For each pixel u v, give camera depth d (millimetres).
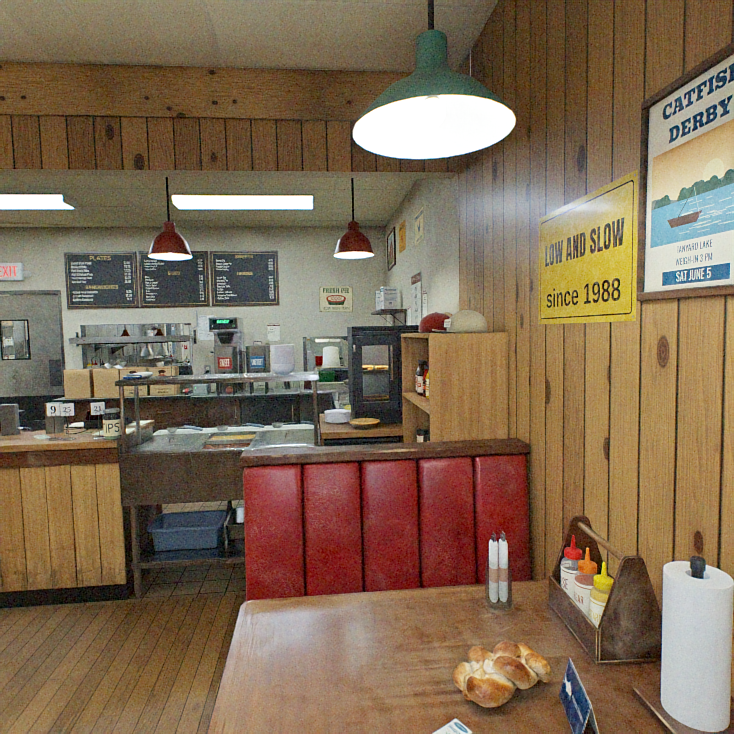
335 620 1402
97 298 5671
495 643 1284
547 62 1844
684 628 977
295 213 5217
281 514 1968
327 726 1026
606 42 1480
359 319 5988
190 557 3045
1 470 2875
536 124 1947
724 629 957
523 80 2052
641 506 1381
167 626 2716
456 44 2635
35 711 2118
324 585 1978
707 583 971
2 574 2914
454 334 2253
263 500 1963
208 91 2806
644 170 1303
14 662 2442
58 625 2748
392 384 3165
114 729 2011
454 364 2262
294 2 2272
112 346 9149
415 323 4316
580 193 1646
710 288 1097
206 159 2846
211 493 2973
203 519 3384
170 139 2821
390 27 2477
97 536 2951
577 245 1670
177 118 2817
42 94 2726
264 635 1340
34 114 2731
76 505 2928
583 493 1681
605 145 1500
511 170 2199
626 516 1450
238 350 5514
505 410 2299
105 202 4631
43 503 2911
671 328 1246
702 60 1125
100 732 1998
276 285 5850
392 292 4898
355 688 1133
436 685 1137
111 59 2709
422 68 1095
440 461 2035
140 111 2779
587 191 1604
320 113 2871
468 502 2039
